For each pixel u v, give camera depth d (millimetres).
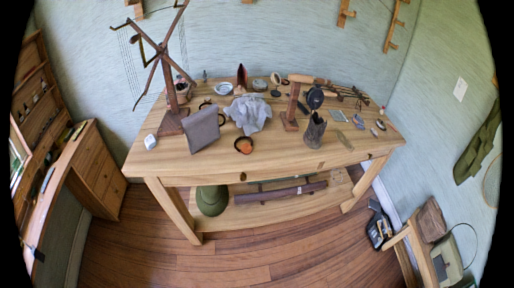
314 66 866
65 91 424
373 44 774
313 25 702
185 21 587
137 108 785
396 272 761
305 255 1000
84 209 709
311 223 1174
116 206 892
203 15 594
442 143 508
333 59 845
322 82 471
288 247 1043
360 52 817
